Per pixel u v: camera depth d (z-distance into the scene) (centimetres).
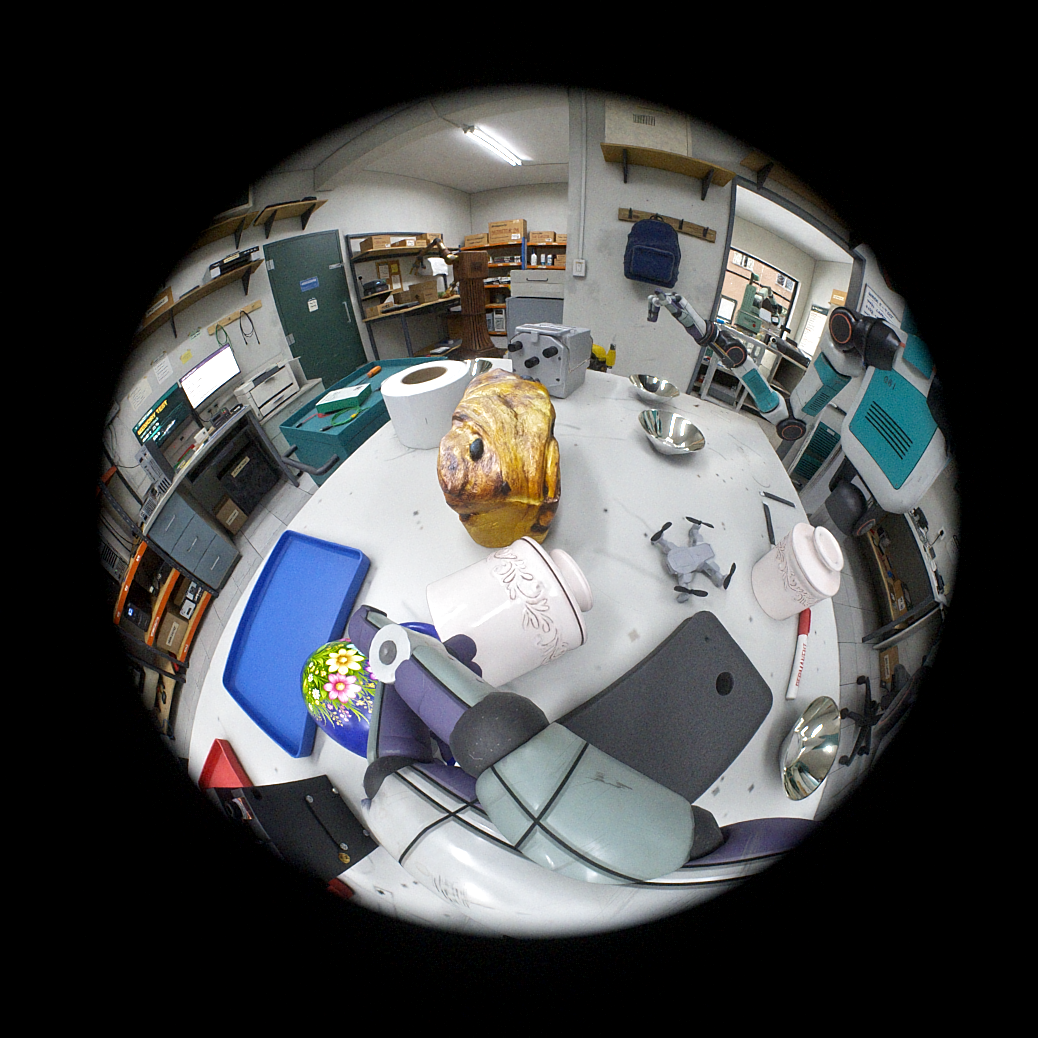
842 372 19.5
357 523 30.3
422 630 21.3
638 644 21.3
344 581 24.6
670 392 51.1
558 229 235.1
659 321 118.5
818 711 9.6
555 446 21.0
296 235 66.1
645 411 40.8
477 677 5.3
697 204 47.3
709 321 34.1
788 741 8.8
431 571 26.4
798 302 155.3
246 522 125.8
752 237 121.6
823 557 14.5
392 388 33.9
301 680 11.0
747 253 150.8
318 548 27.2
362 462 38.7
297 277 99.1
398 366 76.7
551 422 21.8
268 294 84.3
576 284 117.9
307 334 144.7
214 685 11.1
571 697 18.5
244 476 120.1
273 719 12.3
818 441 108.7
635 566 26.7
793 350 151.5
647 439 42.4
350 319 181.4
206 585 75.0
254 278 61.8
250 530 121.2
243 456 115.3
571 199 71.0
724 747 11.2
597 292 118.1
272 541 116.7
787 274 134.6
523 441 19.8
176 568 50.7
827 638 16.7
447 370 37.1
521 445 19.6
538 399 22.9
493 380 25.5
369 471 37.0
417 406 33.6
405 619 22.8
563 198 186.1
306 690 10.2
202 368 57.1
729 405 208.0
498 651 13.8
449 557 27.5
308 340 149.1
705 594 21.1
